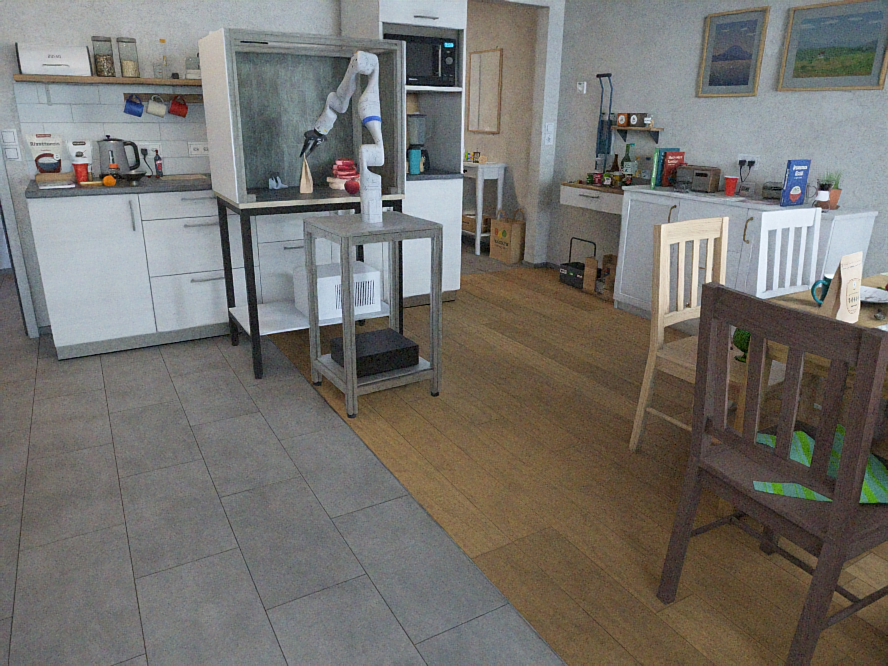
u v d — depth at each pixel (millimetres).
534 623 1658
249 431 2637
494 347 3631
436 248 2749
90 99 3527
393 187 3212
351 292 2582
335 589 1767
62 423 2677
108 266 3269
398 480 2299
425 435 2625
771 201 3447
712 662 1542
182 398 2930
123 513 2085
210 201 3431
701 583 1807
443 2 3770
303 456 2451
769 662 1543
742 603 1733
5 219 3492
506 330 3920
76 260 3187
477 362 3407
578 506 2160
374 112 2678
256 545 1942
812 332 1229
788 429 1336
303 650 1563
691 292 2432
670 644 1595
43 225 3071
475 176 5827
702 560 1901
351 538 1981
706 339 1480
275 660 1532
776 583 1809
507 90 5707
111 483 2252
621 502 2186
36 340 3637
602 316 4222
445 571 1843
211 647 1566
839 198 3350
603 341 3753
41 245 3090
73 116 3509
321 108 3498
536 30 5244
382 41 2958
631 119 4369
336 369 2905
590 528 2045
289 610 1689
